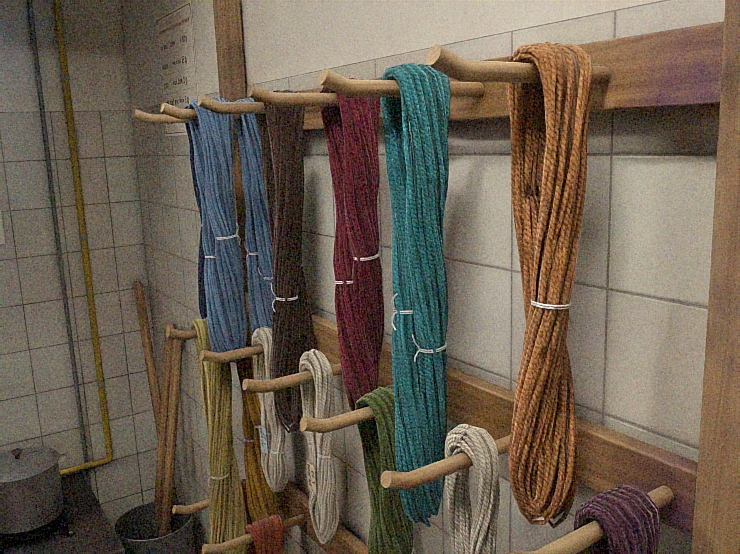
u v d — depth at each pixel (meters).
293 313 1.136
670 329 0.711
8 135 2.077
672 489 0.687
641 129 0.707
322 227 1.296
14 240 2.128
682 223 0.684
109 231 2.285
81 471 2.345
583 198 0.651
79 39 2.149
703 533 0.658
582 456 0.781
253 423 1.444
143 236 2.348
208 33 1.628
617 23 0.713
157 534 2.222
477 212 0.933
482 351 0.964
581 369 0.819
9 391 2.181
